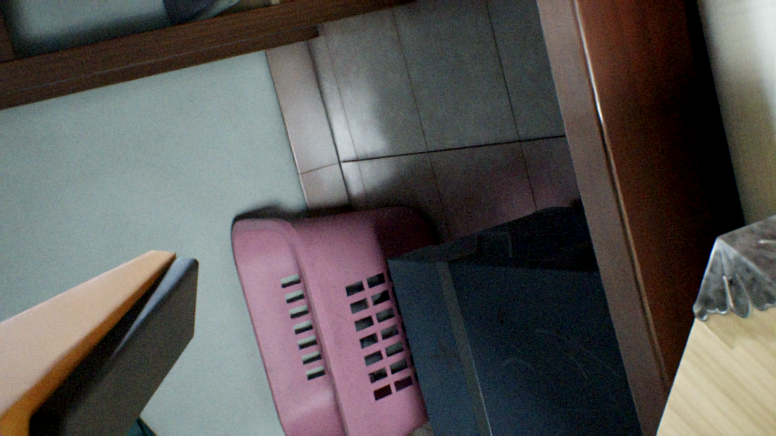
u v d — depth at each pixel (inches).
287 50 95.26
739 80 27.48
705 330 15.71
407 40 81.54
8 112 85.41
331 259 81.00
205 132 92.41
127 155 89.51
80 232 87.84
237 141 93.66
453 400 63.39
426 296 62.61
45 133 86.64
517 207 75.32
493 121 74.86
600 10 28.87
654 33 29.67
